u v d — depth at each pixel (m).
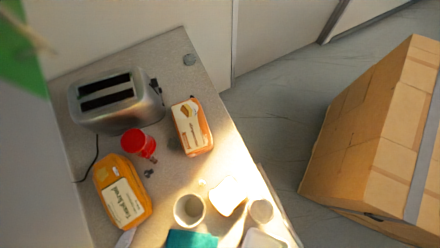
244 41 1.479
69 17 0.742
